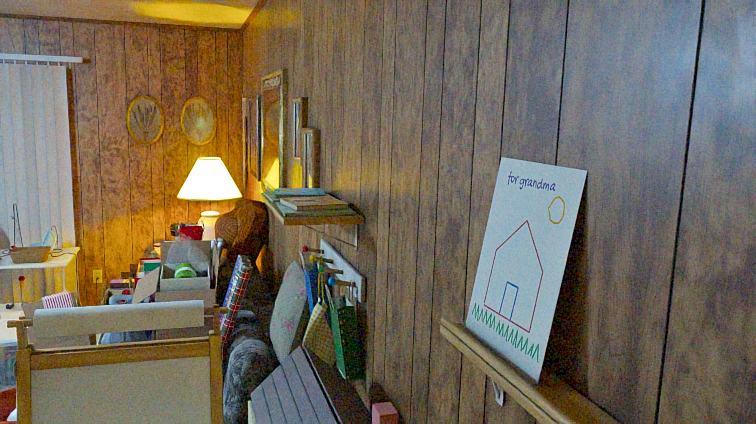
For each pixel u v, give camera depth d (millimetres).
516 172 906
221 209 5379
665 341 636
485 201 1011
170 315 1813
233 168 5349
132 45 4958
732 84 549
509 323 865
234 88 5239
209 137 5233
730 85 551
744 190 540
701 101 583
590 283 750
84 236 5096
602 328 730
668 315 631
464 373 1103
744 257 541
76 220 5058
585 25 749
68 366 1758
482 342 928
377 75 1567
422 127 1278
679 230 612
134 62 4983
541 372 827
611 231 711
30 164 4805
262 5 3787
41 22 4748
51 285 5001
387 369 1538
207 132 5225
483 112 1011
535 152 862
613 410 714
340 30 1930
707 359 582
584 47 752
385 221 1528
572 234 760
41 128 4788
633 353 680
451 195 1141
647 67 650
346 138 1886
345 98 1887
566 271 797
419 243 1305
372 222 1637
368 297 1689
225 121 5264
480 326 940
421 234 1293
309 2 2399
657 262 642
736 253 549
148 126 5083
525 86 884
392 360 1498
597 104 730
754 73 528
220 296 3279
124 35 4930
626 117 682
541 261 813
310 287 2115
